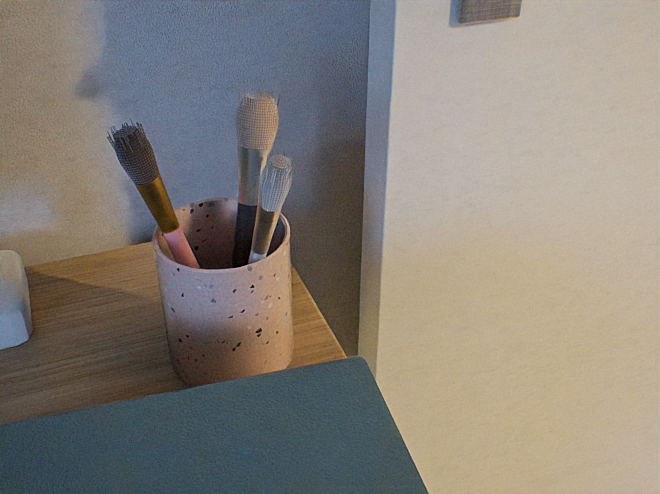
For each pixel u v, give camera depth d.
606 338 0.691
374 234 0.556
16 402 0.464
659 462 0.848
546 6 0.482
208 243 0.493
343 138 0.644
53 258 0.606
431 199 0.536
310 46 0.589
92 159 0.573
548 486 0.797
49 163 0.563
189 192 0.619
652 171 0.594
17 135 0.543
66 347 0.505
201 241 0.489
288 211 0.664
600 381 0.725
